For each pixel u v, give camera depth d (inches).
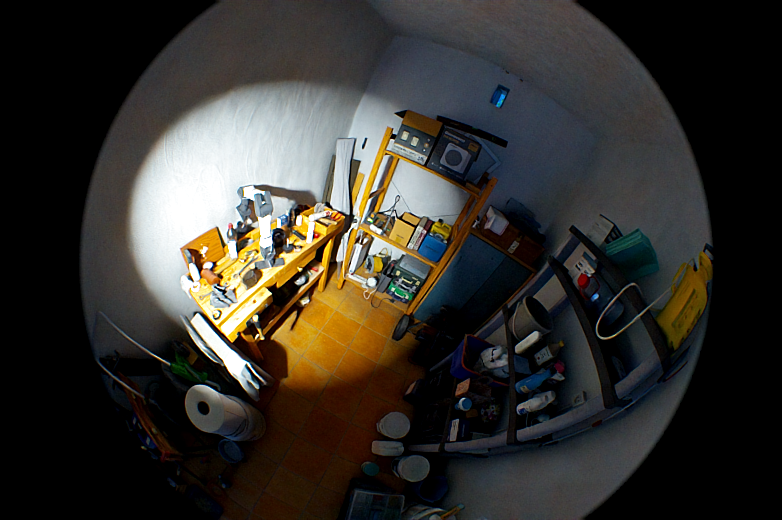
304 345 62.86
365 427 48.59
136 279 13.81
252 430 24.74
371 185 59.41
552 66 21.21
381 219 78.47
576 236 28.80
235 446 23.95
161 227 18.91
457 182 52.98
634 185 21.08
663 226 11.49
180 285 28.21
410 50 44.32
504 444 20.17
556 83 27.54
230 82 16.79
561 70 20.08
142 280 15.68
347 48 33.57
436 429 42.62
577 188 49.71
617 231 21.57
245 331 37.28
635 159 19.15
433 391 59.09
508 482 19.30
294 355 58.42
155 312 20.16
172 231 22.31
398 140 51.56
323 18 18.14
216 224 35.19
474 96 49.49
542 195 59.32
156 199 15.46
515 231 56.55
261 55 17.22
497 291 70.58
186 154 18.20
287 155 47.77
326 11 16.27
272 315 50.28
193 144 18.57
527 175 58.01
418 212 80.08
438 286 77.18
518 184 61.03
